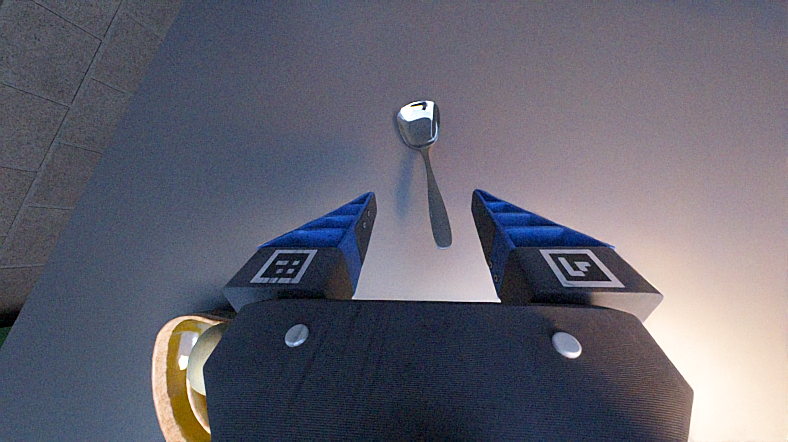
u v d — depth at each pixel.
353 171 0.324
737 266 0.240
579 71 0.280
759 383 0.231
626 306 0.072
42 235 1.025
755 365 0.233
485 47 0.303
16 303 1.054
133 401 0.364
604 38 0.278
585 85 0.278
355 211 0.139
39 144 0.907
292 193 0.339
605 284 0.072
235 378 0.052
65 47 0.855
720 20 0.258
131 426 0.362
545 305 0.063
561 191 0.275
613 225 0.263
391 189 0.312
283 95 0.353
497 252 0.106
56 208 1.025
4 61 0.770
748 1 0.254
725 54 0.255
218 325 0.256
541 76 0.288
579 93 0.279
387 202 0.312
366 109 0.327
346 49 0.339
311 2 0.355
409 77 0.319
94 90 0.960
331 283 0.084
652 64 0.267
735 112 0.250
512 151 0.288
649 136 0.263
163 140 0.389
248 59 0.369
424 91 0.313
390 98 0.321
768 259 0.236
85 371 0.386
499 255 0.103
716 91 0.254
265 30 0.367
